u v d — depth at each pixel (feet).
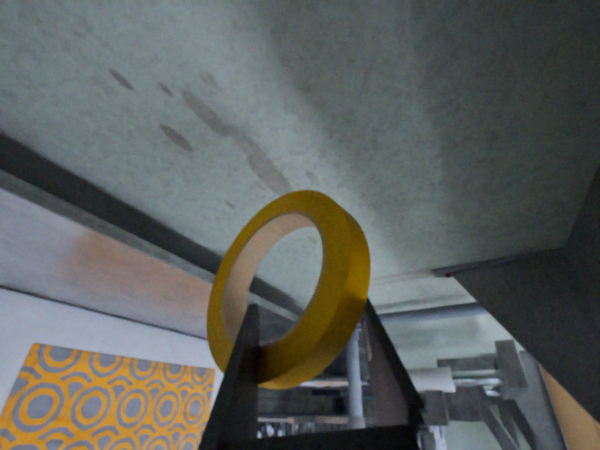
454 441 11.308
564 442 2.819
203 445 0.253
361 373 3.508
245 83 0.633
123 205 1.014
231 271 0.647
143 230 1.154
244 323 0.445
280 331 1.686
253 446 0.269
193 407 1.676
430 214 1.047
